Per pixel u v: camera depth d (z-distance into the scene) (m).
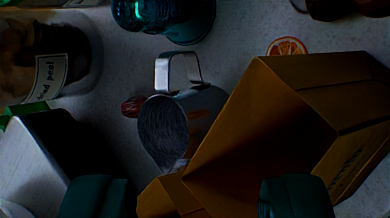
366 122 0.444
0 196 0.836
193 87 0.664
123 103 0.763
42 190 0.769
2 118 0.874
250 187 0.543
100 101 0.821
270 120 0.546
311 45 0.604
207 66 0.693
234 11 0.659
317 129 0.611
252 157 0.578
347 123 0.427
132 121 0.786
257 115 0.521
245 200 0.526
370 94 0.488
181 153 0.685
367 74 0.521
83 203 0.100
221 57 0.678
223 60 0.677
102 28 0.799
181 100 0.624
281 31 0.624
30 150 0.775
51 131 0.799
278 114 0.548
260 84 0.483
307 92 0.436
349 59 0.529
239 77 0.666
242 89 0.470
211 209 0.499
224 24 0.670
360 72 0.516
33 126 0.799
